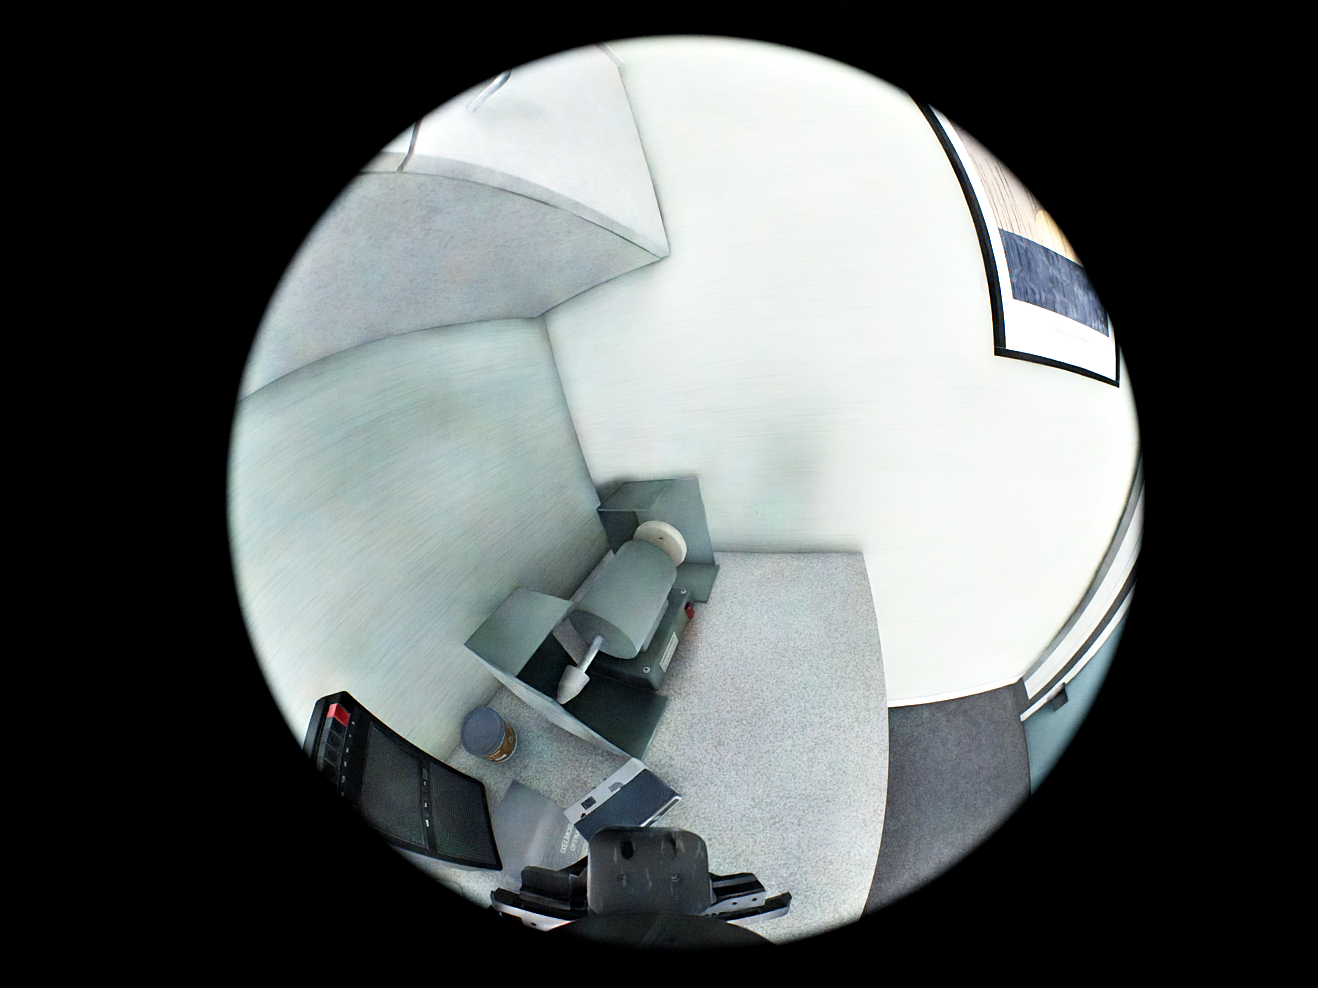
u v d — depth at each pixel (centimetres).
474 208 10.3
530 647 21.9
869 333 33.6
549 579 51.9
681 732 28.6
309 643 9.4
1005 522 35.5
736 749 25.2
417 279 14.6
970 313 24.1
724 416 48.6
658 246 30.6
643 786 19.0
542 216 15.7
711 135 21.8
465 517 35.9
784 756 22.8
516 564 44.8
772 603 45.5
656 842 5.4
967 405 31.4
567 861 11.6
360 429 19.6
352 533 18.7
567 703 33.4
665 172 28.1
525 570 46.5
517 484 45.9
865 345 34.8
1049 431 23.4
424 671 24.7
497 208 11.7
